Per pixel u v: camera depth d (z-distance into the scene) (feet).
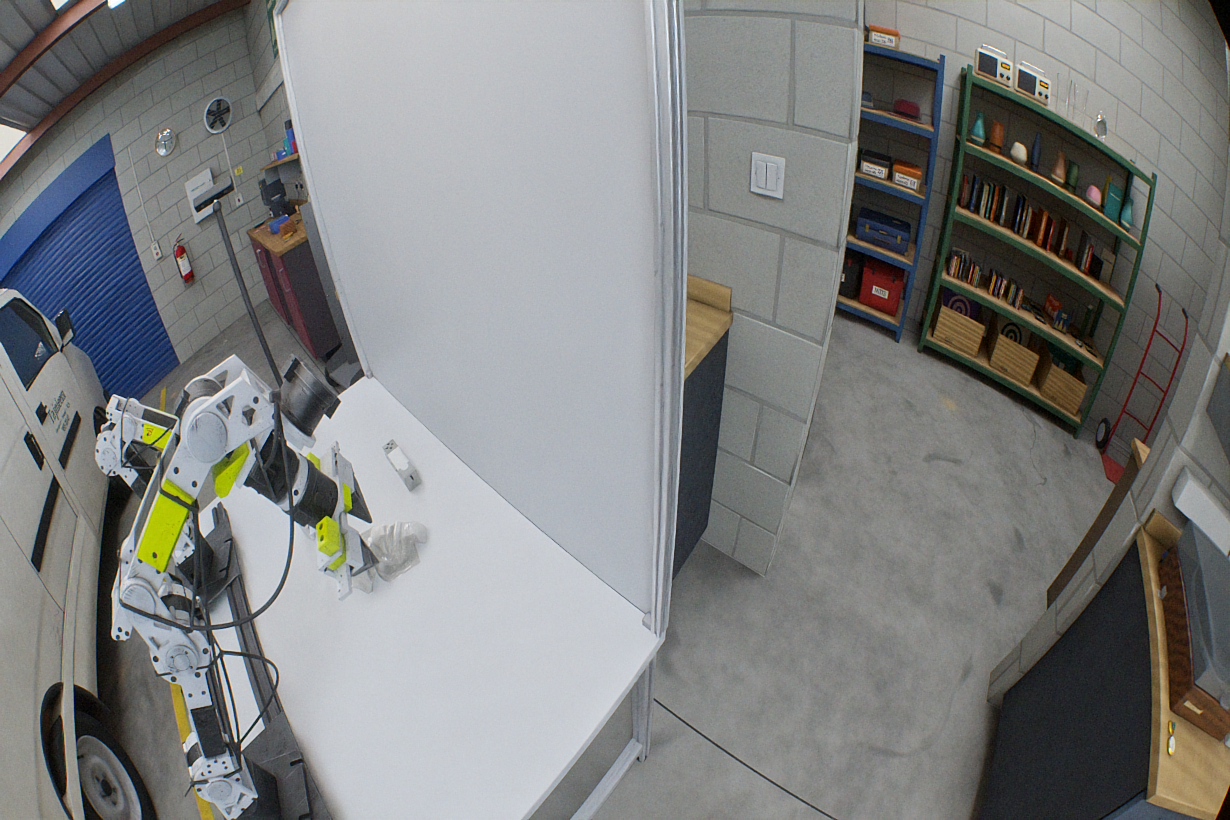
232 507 3.210
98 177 6.853
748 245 3.465
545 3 1.035
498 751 1.921
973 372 7.585
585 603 2.501
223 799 1.106
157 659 0.880
